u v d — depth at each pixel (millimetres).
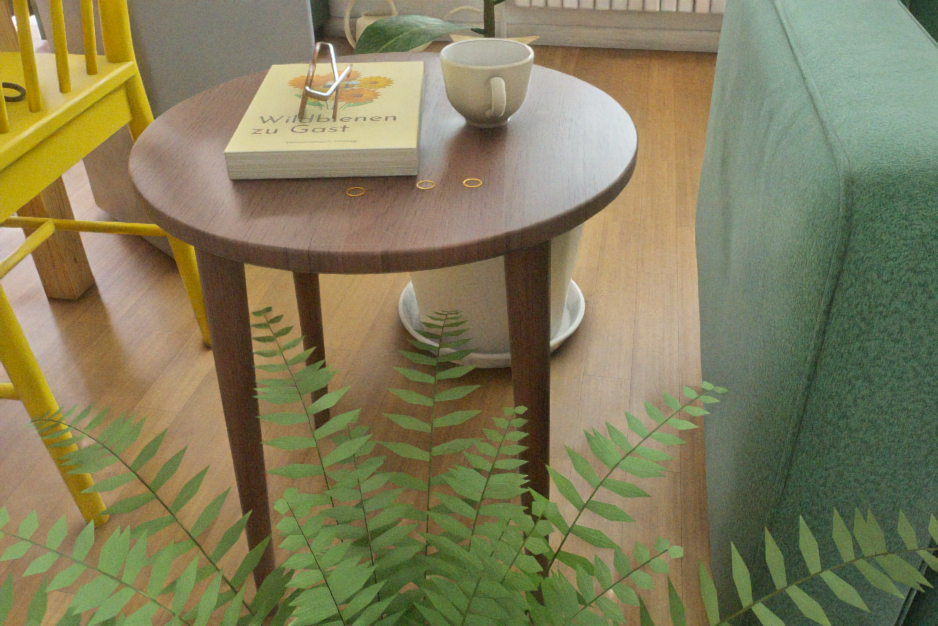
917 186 454
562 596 499
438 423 632
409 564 600
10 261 1160
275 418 576
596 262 1529
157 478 570
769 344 578
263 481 824
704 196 1128
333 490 569
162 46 1328
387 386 1245
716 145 1024
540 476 792
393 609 557
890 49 614
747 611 653
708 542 995
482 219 617
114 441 584
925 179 455
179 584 485
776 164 604
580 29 2564
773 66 692
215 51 1397
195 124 780
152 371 1283
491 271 1168
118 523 1033
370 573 526
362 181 673
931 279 459
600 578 496
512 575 505
